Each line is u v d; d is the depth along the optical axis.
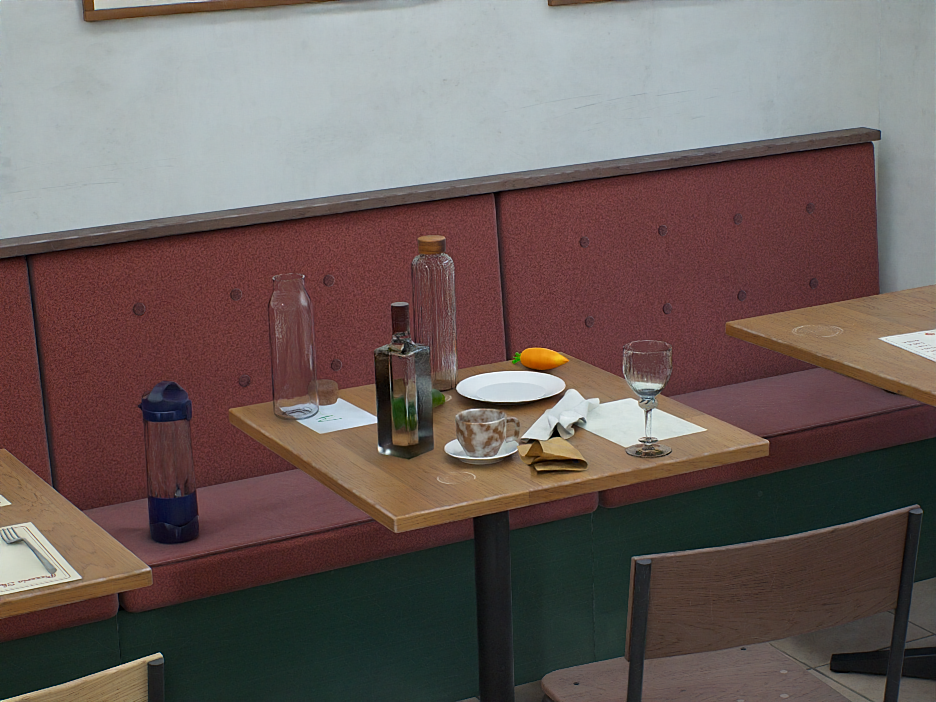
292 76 4.296
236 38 4.220
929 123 4.900
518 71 4.551
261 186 4.315
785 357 4.940
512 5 4.509
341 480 3.356
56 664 3.851
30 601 2.917
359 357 4.405
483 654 3.719
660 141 4.769
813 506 4.654
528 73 4.564
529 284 4.580
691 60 4.762
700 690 3.232
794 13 4.873
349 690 4.170
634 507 4.415
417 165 4.480
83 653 3.872
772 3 4.837
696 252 4.780
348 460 3.456
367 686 4.188
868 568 2.981
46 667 3.843
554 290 4.612
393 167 4.453
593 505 4.302
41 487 3.372
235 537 3.975
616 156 4.720
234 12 4.206
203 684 4.008
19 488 3.371
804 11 4.886
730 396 4.781
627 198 4.672
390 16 4.374
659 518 4.453
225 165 4.267
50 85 4.056
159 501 3.926
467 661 4.293
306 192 4.368
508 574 3.688
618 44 4.659
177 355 4.210
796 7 4.872
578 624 4.409
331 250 4.342
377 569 4.141
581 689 3.250
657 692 3.230
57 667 3.853
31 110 4.048
